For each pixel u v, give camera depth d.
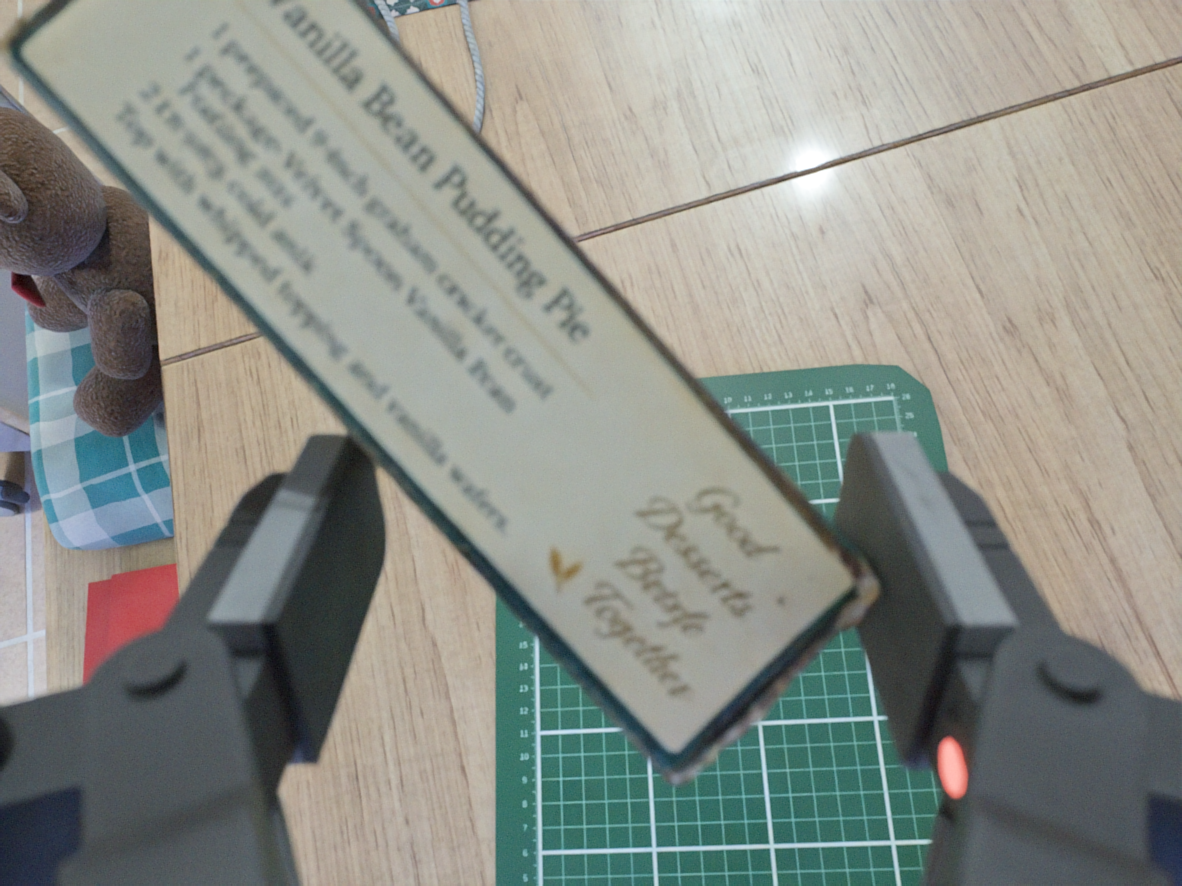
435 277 0.092
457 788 0.387
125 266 0.616
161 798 0.064
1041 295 0.428
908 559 0.090
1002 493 0.398
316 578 0.093
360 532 0.109
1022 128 0.461
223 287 0.090
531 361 0.094
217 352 0.481
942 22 0.490
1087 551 0.385
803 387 0.425
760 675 0.099
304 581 0.089
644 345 0.095
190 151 0.089
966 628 0.080
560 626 0.095
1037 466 0.400
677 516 0.096
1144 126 0.452
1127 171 0.444
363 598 0.111
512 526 0.094
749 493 0.097
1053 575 0.384
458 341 0.093
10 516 1.327
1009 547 0.096
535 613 0.095
